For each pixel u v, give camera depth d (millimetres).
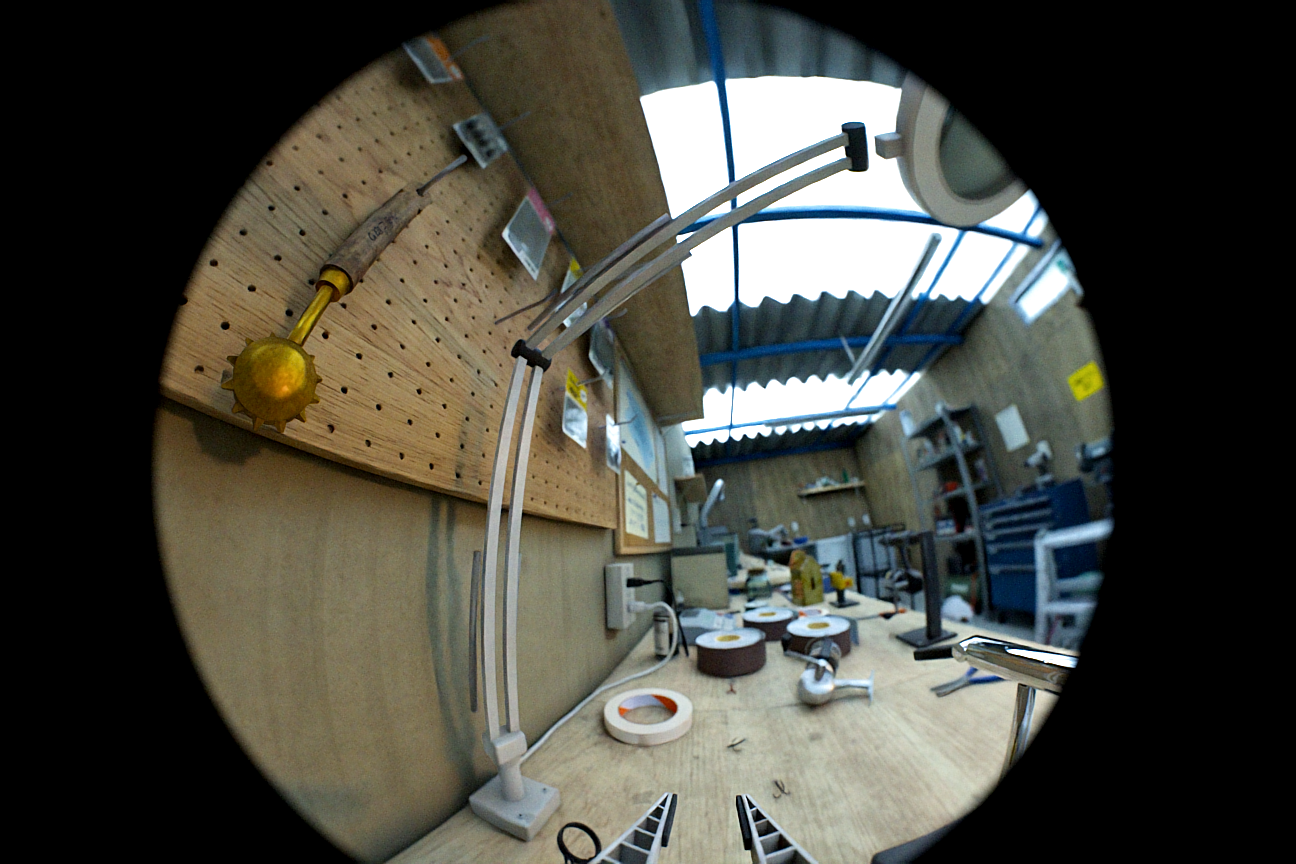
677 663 451
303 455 92
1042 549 323
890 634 346
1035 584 550
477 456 211
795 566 778
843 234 945
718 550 920
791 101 407
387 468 131
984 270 718
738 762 170
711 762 177
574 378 353
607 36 111
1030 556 621
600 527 477
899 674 221
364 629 108
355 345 108
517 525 189
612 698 329
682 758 189
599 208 406
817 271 1157
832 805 88
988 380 1101
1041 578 299
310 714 56
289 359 55
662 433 1330
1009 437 978
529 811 105
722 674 368
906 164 66
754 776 146
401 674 120
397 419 140
